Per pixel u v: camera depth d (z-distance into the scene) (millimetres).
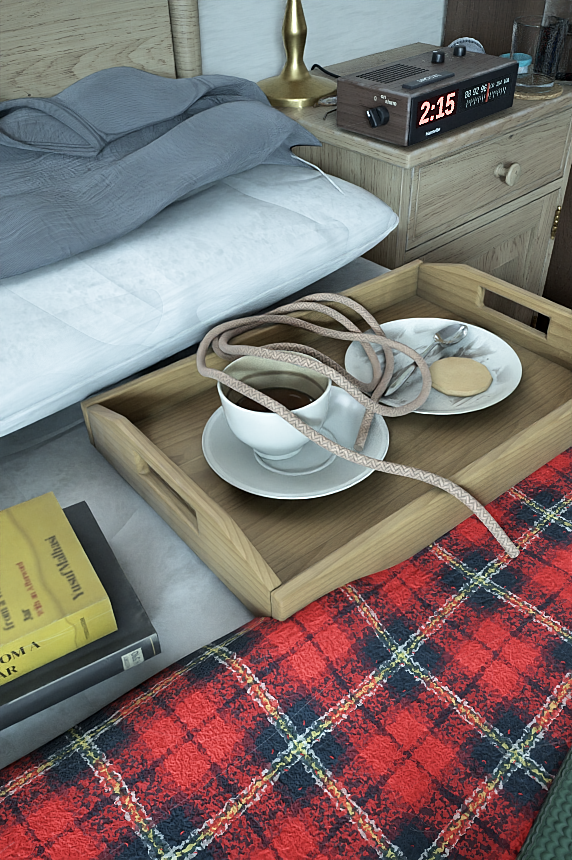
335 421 623
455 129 1024
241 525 545
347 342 739
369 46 1390
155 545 552
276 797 399
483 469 533
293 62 1129
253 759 410
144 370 730
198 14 1041
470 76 986
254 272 705
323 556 519
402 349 681
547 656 465
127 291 633
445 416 640
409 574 512
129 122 817
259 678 430
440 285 776
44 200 684
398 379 664
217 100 883
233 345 613
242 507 559
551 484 585
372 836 384
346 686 440
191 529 519
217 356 670
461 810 394
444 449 606
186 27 1034
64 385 595
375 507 556
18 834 378
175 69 1077
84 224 658
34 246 634
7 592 436
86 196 709
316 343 739
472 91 997
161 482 556
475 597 501
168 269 659
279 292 736
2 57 898
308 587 456
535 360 704
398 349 685
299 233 748
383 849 379
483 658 465
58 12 918
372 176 1037
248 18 1186
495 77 1019
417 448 608
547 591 504
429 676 454
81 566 450
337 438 610
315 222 766
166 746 404
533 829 381
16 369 574
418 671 456
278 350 603
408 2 1407
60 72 953
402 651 464
